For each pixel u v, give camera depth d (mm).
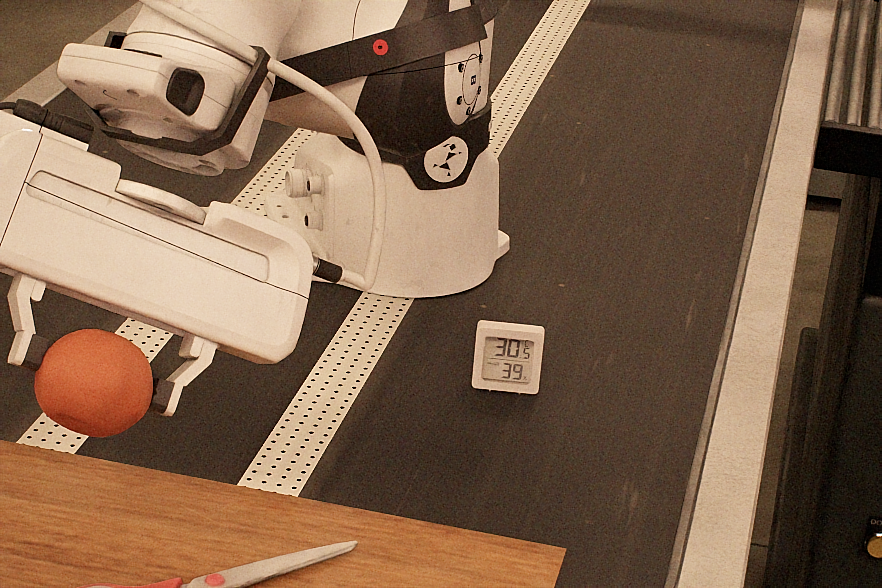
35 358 1010
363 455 1236
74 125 1030
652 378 1363
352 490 1197
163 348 1350
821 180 4136
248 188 1623
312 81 1046
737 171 1743
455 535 1157
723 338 1438
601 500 1208
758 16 2191
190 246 1044
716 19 2168
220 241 1052
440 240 1447
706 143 1803
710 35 2112
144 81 973
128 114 1031
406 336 1394
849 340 1912
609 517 1190
